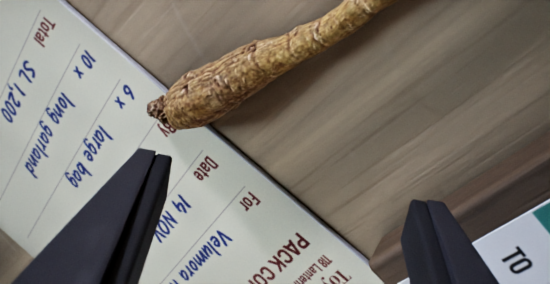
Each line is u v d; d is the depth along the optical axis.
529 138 0.172
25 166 0.240
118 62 0.206
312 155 0.198
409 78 0.177
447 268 0.085
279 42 0.178
